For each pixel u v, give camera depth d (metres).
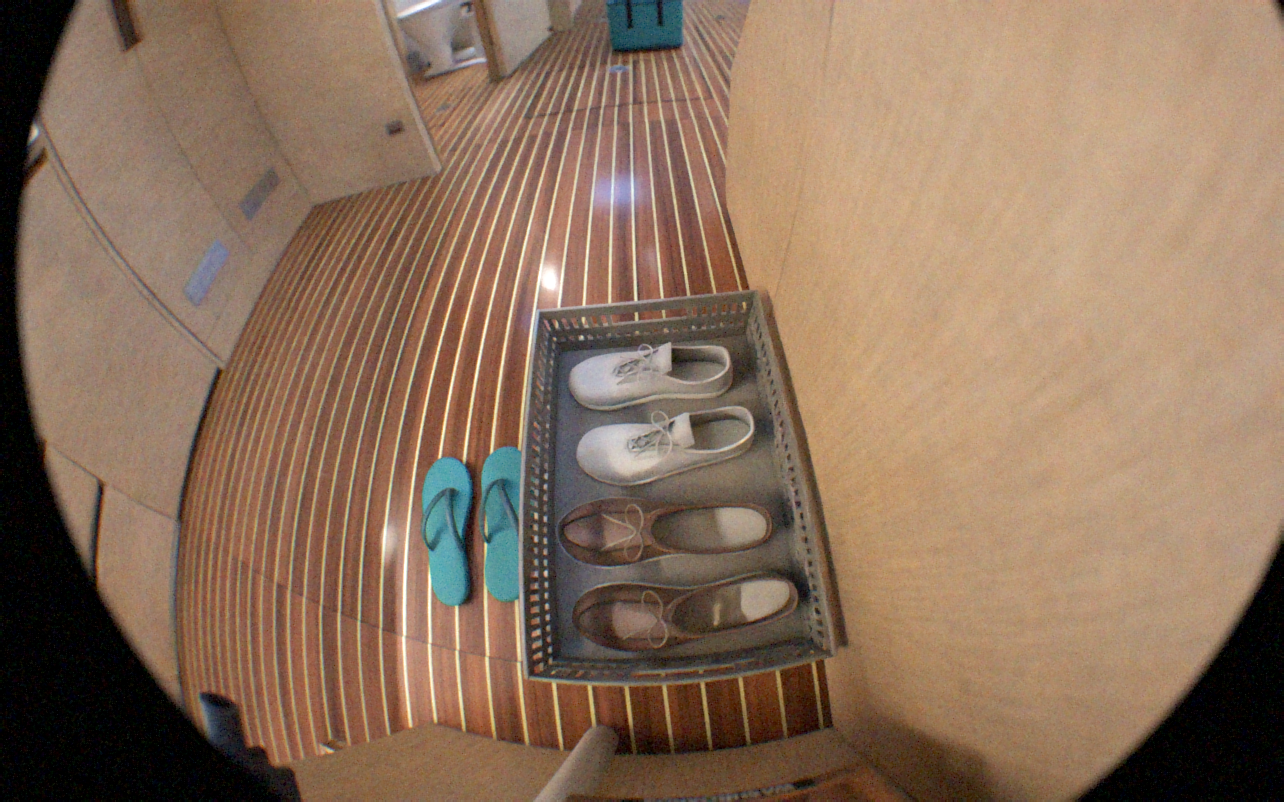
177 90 0.384
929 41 0.171
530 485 0.438
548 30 2.060
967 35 0.140
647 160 1.078
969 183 0.168
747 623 0.373
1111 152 0.079
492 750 0.214
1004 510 0.134
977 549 0.147
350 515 0.458
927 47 0.175
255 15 0.527
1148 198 0.066
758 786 0.163
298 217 1.003
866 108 0.260
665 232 0.885
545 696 0.313
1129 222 0.076
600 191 0.993
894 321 0.259
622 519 0.448
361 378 0.643
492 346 0.700
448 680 0.304
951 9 0.145
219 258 0.631
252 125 0.729
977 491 0.159
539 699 0.308
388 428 0.578
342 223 0.992
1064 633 0.065
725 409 0.542
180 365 0.448
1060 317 0.114
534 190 1.012
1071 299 0.108
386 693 0.256
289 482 0.470
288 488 0.461
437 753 0.167
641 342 0.683
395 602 0.374
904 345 0.247
